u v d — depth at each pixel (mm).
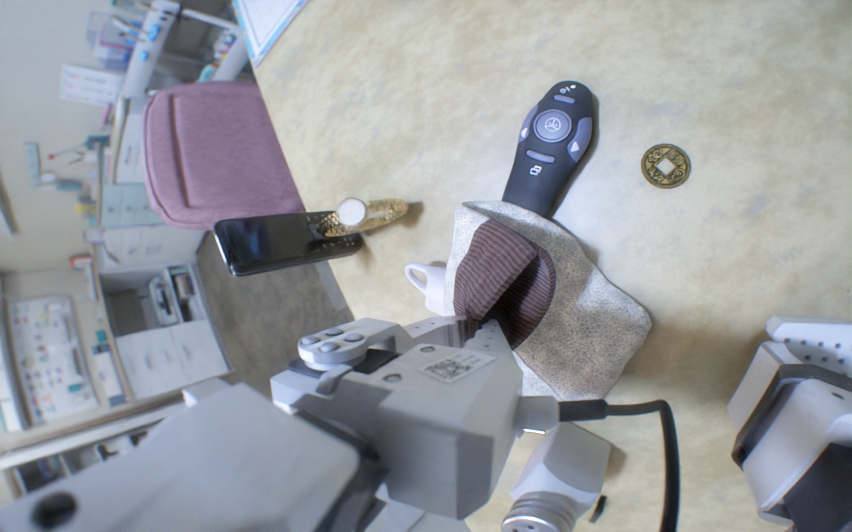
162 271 2441
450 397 66
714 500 133
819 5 66
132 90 844
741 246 128
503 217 186
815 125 88
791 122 97
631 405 72
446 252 246
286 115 345
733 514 123
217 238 210
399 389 71
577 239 187
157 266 2308
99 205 1323
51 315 1826
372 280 296
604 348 160
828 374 61
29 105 812
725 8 99
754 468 68
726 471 131
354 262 307
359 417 69
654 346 164
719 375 139
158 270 2385
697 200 140
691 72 125
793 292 110
